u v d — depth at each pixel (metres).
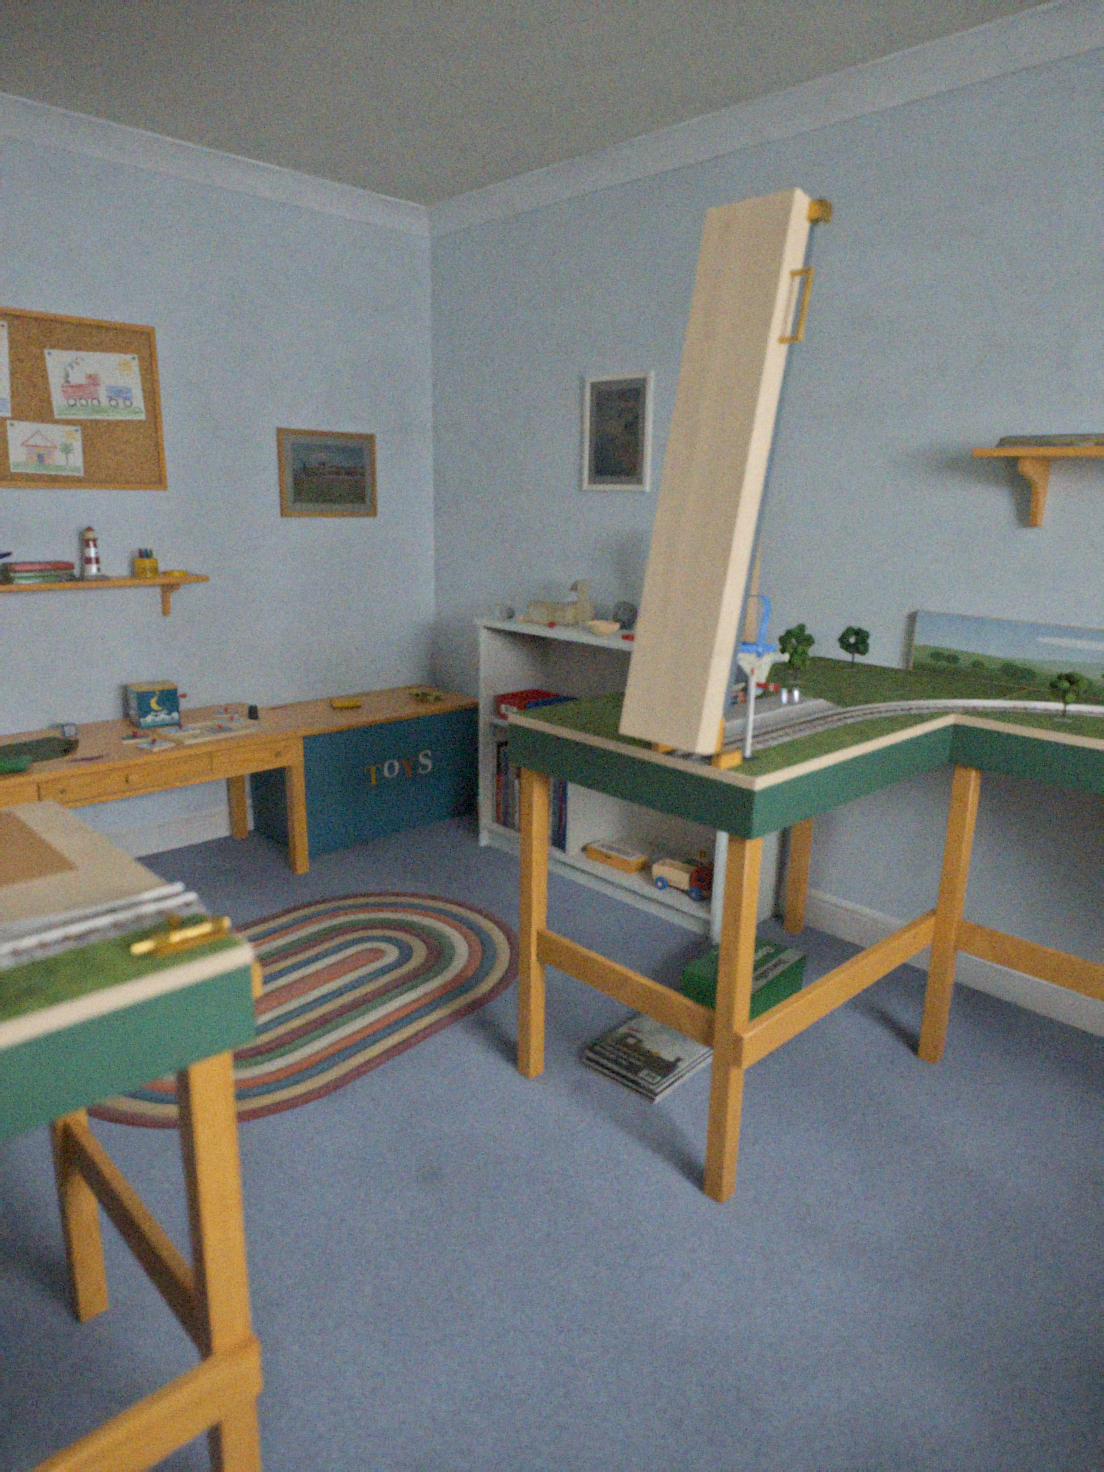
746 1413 1.389
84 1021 0.856
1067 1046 2.345
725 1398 1.411
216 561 3.416
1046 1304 1.589
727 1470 1.307
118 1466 0.969
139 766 2.832
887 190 2.454
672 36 2.244
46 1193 1.790
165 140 2.963
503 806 3.516
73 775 2.677
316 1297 1.573
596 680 3.464
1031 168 2.209
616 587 3.346
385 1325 1.523
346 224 3.514
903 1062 2.264
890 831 2.733
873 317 2.533
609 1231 1.726
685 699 1.557
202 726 3.147
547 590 3.601
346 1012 2.425
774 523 2.848
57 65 2.469
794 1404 1.404
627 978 1.900
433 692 3.850
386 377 3.751
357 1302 1.565
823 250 2.604
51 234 2.869
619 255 3.108
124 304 3.045
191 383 3.237
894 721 1.982
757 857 1.646
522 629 3.203
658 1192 1.825
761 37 2.239
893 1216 1.777
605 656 3.412
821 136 2.557
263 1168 1.867
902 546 2.574
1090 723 2.001
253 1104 2.051
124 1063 0.890
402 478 3.891
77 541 3.083
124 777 2.807
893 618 2.625
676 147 2.848
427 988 2.542
